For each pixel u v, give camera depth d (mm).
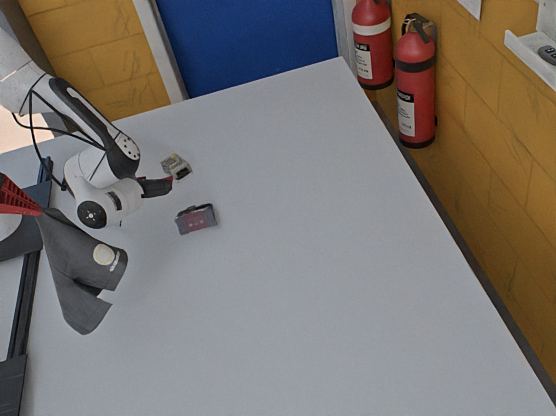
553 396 1803
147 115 1958
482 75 1667
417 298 1224
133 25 2484
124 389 1207
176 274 1411
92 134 1211
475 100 1765
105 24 2457
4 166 1908
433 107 2094
